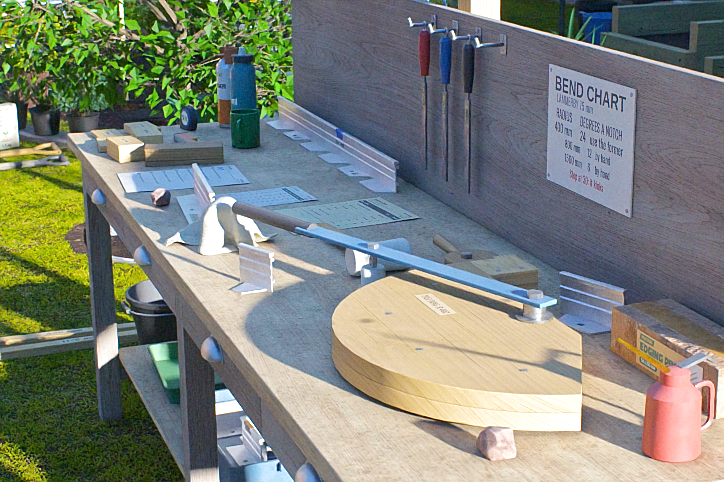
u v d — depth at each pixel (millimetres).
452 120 3067
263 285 2570
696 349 2031
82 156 3741
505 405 1919
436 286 2376
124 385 4399
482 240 2870
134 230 3087
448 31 2988
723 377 1957
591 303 2361
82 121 7872
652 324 2138
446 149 3050
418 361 2034
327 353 2248
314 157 3649
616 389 2084
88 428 4102
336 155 3655
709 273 2170
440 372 1991
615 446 1889
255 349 2270
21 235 6168
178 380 3899
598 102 2434
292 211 3112
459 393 1937
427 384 1960
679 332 2100
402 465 1840
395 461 1852
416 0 3204
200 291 2568
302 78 4091
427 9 3135
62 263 5727
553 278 2615
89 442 4017
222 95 4015
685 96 2182
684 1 11446
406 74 3299
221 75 4000
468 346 2092
